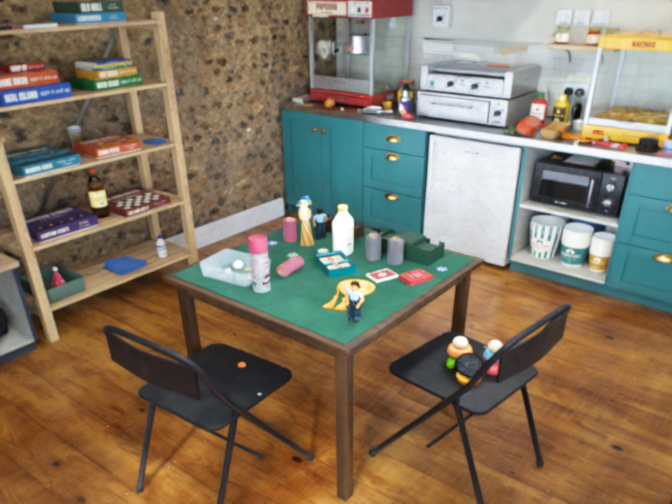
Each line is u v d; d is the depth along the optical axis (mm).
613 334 3073
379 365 2846
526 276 3667
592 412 2530
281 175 4535
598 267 3447
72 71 3107
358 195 4151
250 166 4264
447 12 3857
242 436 2415
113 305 3384
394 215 4044
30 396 2656
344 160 4112
